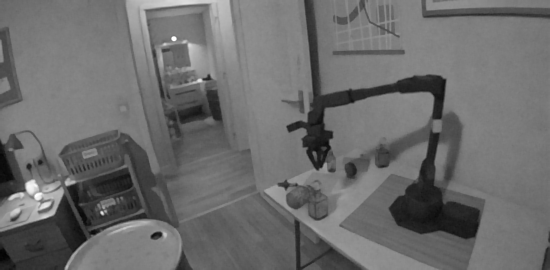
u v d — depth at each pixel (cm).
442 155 91.6
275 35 144.5
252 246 174.6
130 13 246.6
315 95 153.3
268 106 176.2
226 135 394.1
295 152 160.7
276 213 210.2
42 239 97.5
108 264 73.0
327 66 137.2
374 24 102.7
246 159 325.8
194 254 170.5
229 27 304.8
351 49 118.7
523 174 62.8
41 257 97.7
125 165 142.0
